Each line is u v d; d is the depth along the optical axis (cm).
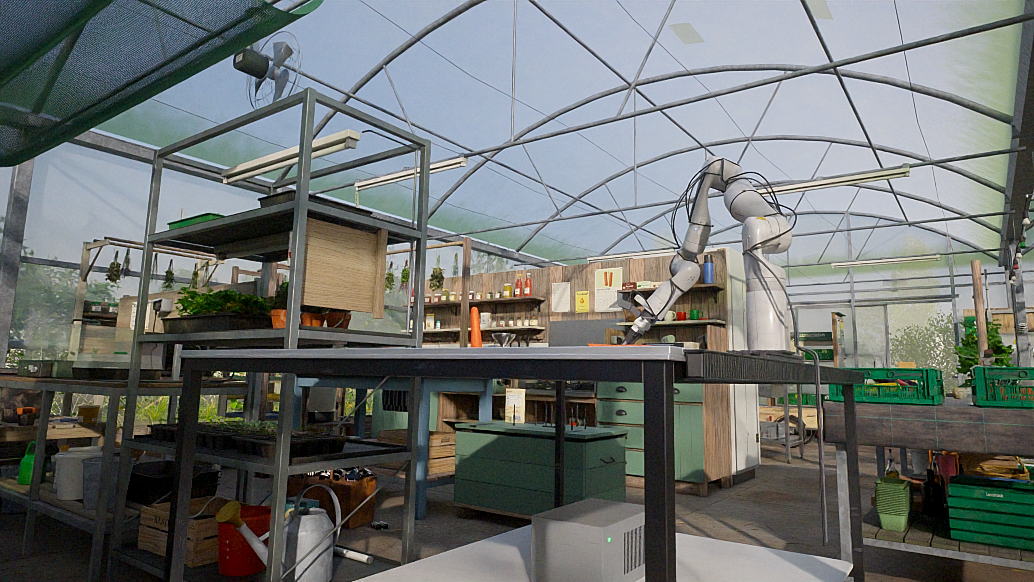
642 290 559.9
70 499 287.6
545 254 997.1
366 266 227.0
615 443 368.1
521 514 356.6
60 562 280.2
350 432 519.2
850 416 230.5
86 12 236.9
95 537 248.2
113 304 483.7
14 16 236.5
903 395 262.5
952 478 285.1
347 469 367.3
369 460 218.2
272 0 279.7
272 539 187.9
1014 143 464.7
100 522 249.7
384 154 266.7
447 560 217.6
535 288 656.3
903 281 990.0
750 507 435.9
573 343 619.9
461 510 383.6
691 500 456.4
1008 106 432.6
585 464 339.5
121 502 250.8
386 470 414.8
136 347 259.3
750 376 106.9
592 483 343.8
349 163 280.1
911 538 255.4
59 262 479.6
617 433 368.5
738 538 349.7
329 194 674.1
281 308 237.4
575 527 189.2
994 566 305.9
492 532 350.8
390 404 511.4
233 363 147.0
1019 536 240.3
